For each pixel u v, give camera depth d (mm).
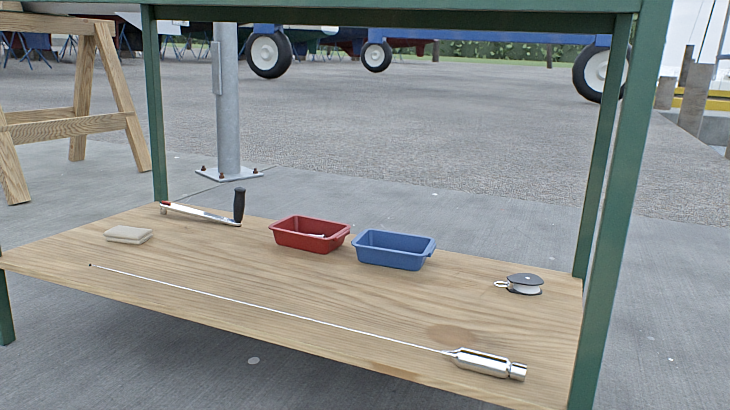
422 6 686
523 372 810
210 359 1220
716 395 1176
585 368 721
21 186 2269
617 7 605
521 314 1041
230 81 2757
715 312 1574
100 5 2237
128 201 2376
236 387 1125
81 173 2823
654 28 593
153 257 1229
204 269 1177
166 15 1496
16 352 1211
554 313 1051
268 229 1453
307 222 1414
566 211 2550
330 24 1321
